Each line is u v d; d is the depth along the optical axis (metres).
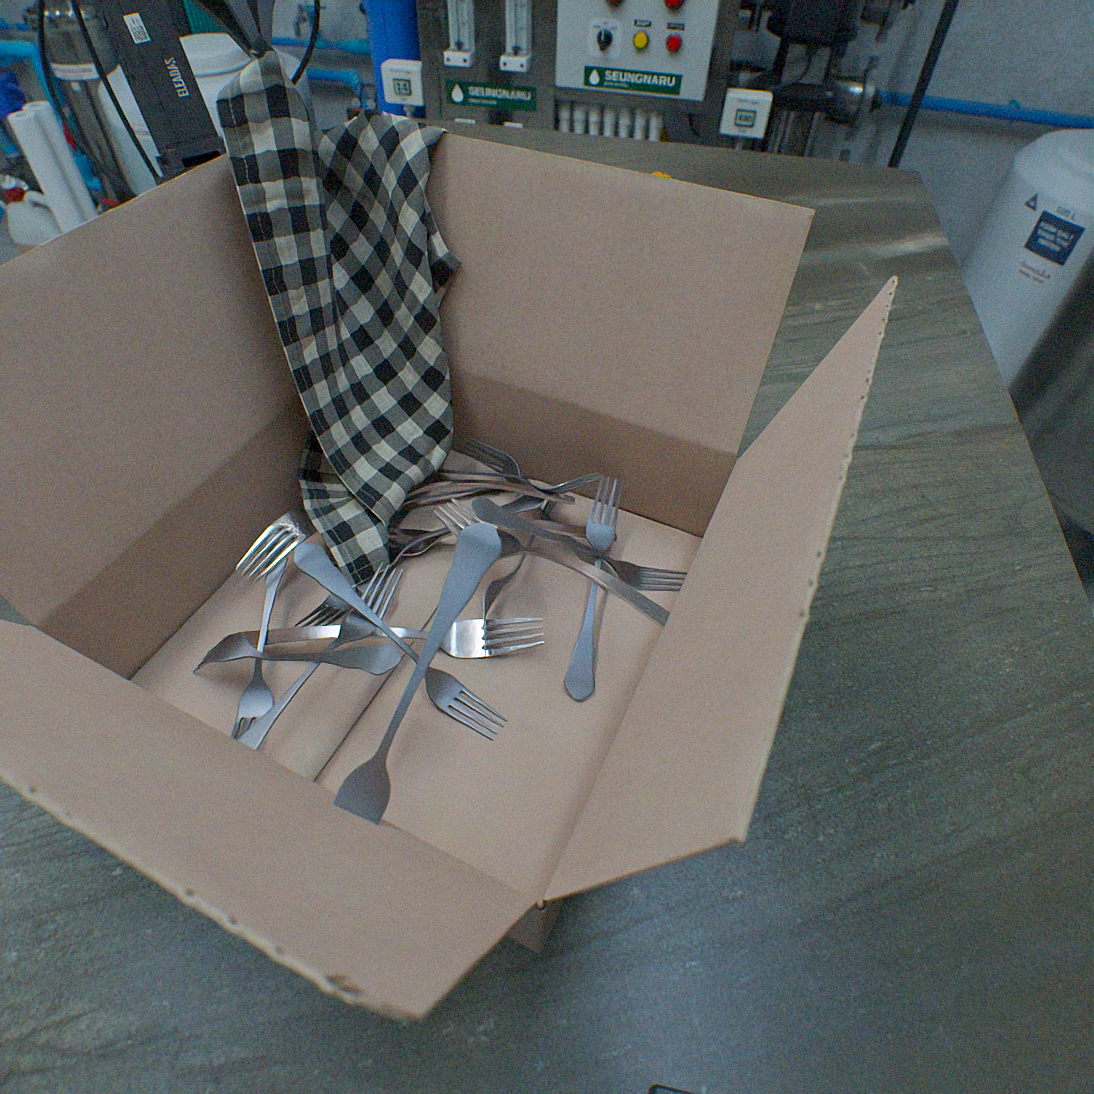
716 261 0.404
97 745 0.220
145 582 0.422
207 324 0.425
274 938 0.148
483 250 0.461
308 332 0.442
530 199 0.431
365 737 0.413
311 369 0.447
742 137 1.314
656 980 0.339
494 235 0.452
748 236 0.390
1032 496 0.569
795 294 0.773
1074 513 1.210
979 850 0.382
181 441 0.421
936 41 1.461
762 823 0.390
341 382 0.484
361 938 0.168
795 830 0.388
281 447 0.496
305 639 0.433
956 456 0.600
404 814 0.384
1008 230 1.453
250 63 0.371
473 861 0.369
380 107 1.482
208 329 0.426
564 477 0.546
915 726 0.431
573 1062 0.316
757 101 1.248
